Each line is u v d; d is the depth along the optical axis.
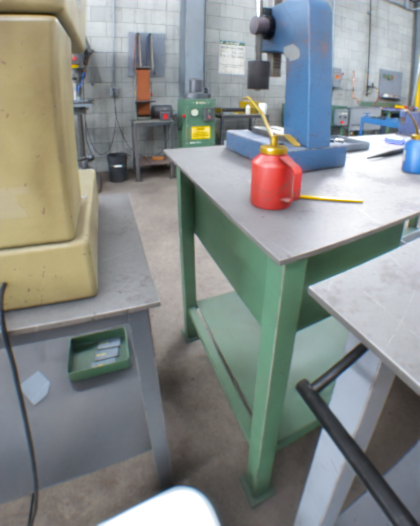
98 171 3.688
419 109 6.060
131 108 3.721
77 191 0.501
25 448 0.533
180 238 1.062
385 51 5.607
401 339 0.217
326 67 0.739
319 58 0.725
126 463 0.655
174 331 1.189
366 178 0.711
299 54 0.745
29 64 0.340
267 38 0.867
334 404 0.311
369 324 0.238
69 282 0.417
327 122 0.767
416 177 0.716
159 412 0.528
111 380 0.745
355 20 5.082
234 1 4.013
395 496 0.145
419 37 5.892
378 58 5.545
